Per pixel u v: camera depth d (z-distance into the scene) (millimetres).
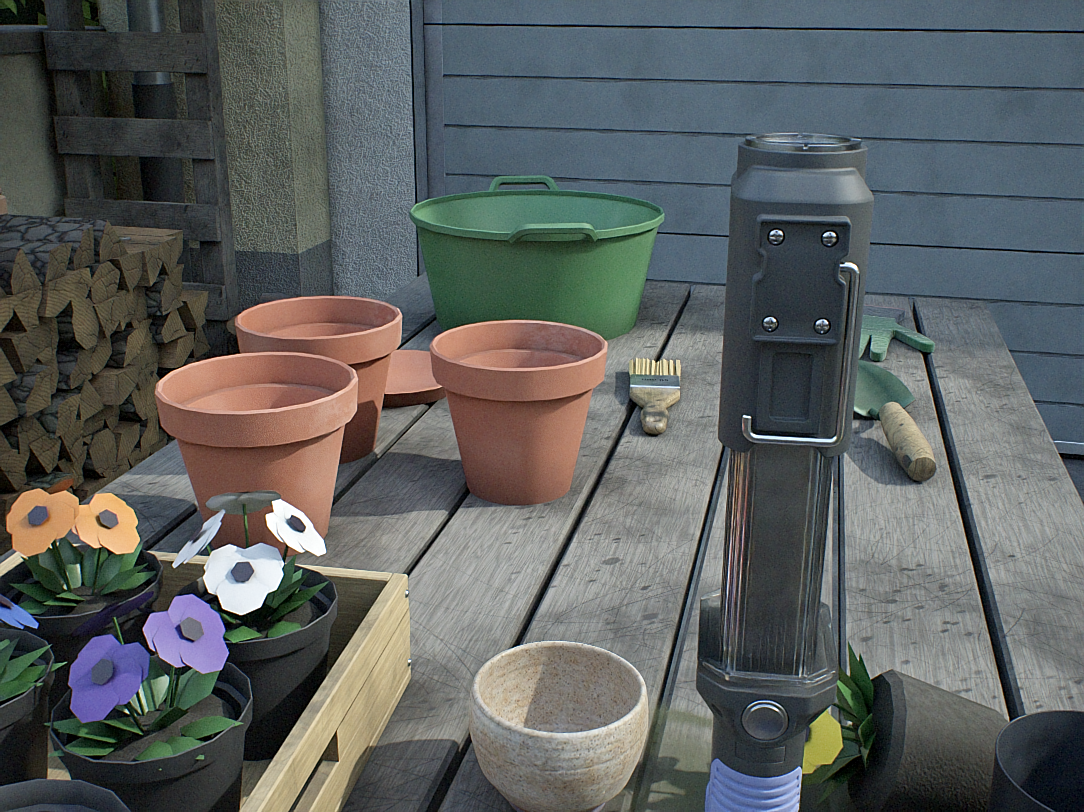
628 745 564
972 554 910
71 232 2302
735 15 2899
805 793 611
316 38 3026
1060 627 774
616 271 1370
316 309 1096
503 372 889
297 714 622
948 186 2910
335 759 586
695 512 944
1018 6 2751
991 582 833
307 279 3089
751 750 397
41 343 2222
